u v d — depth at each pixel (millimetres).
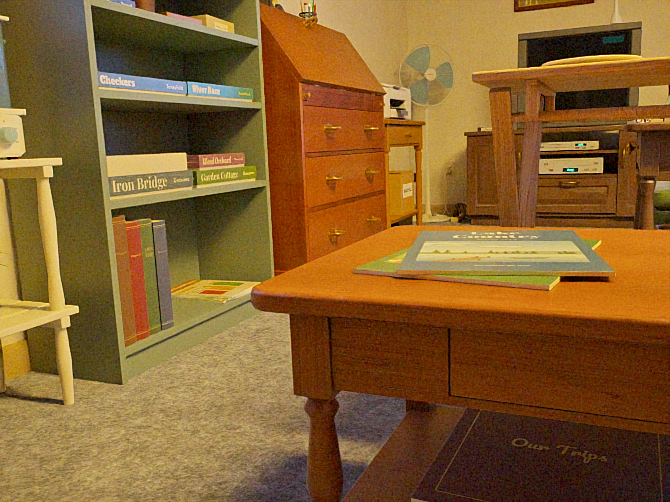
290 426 1247
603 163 3841
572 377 527
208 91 1823
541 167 3801
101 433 1248
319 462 650
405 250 759
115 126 1861
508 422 842
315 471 653
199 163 1810
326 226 2282
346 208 2449
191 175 1751
